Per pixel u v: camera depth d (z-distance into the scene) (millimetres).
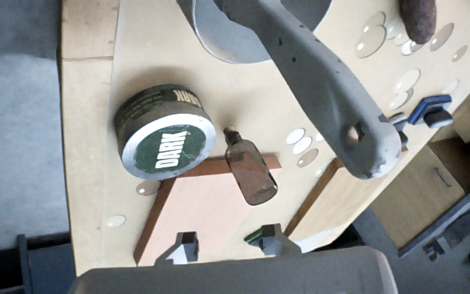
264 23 171
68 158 379
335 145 140
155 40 314
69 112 333
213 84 386
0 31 1054
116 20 283
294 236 837
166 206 490
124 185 456
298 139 547
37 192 1709
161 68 341
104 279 219
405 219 2169
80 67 302
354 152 131
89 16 270
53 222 1953
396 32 444
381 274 199
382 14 407
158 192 501
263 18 171
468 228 2374
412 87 573
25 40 1118
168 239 571
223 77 384
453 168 1913
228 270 218
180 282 213
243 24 190
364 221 3287
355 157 131
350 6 377
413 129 709
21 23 1068
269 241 261
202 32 222
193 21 185
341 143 137
